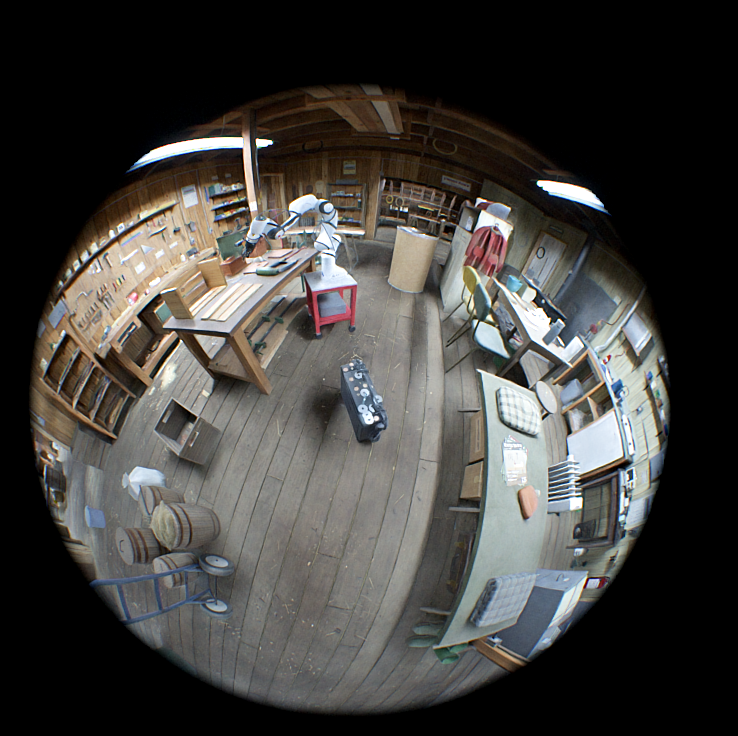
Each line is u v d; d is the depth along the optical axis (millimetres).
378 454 1290
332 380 1574
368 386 1055
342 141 1116
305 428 1363
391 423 1407
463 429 1397
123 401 1205
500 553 582
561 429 1395
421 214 4845
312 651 470
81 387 535
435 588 787
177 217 1026
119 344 850
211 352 1720
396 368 1665
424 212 4709
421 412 1459
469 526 1014
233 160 913
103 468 836
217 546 870
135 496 665
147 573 491
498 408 1023
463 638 297
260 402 1450
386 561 923
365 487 1176
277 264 1157
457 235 1624
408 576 859
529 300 1273
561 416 1488
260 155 1222
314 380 1570
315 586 816
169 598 437
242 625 527
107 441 999
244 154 428
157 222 780
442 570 862
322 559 923
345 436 1346
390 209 5027
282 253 1314
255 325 1586
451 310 2133
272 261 1248
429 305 2248
